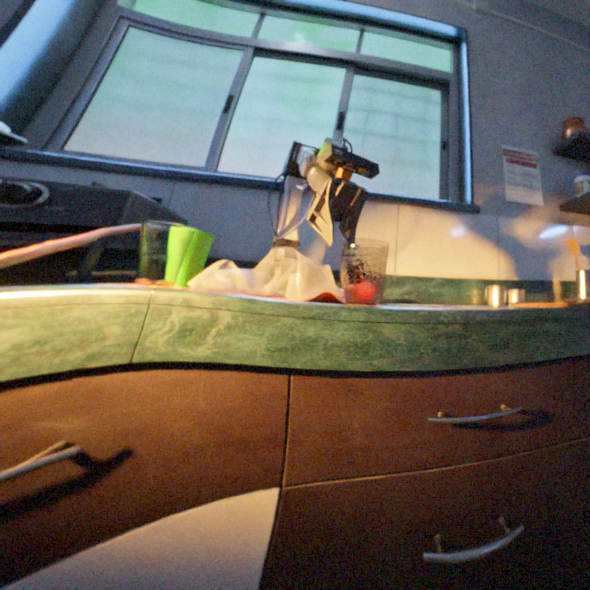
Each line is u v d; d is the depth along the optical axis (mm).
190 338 340
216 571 308
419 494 382
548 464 449
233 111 1247
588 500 452
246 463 334
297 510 336
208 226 964
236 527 318
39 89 995
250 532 320
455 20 1625
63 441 301
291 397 373
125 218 590
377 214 1172
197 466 321
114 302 324
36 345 302
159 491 309
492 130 1458
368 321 418
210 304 357
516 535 379
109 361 311
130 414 317
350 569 338
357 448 378
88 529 294
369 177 631
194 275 470
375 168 621
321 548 334
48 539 289
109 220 573
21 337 301
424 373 438
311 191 568
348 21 1531
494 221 1317
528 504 421
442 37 1676
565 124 1510
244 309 370
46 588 284
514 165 1427
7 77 937
